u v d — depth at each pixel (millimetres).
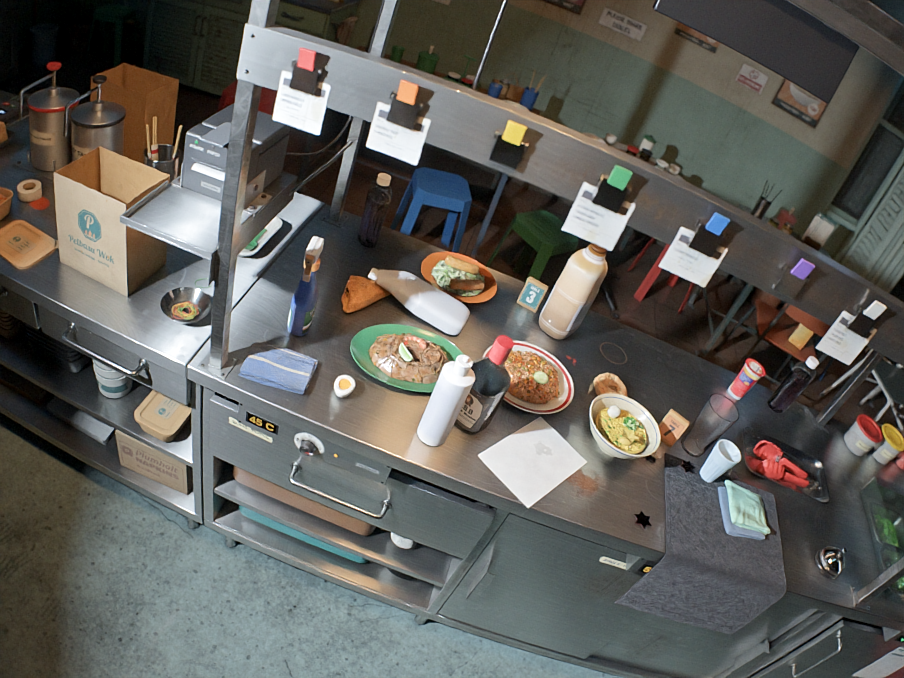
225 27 3588
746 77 3534
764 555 1262
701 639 1552
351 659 1688
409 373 1319
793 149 3727
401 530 1418
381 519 1409
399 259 1662
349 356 1341
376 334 1393
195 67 3807
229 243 1001
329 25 3513
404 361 1320
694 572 1204
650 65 3666
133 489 1845
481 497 1203
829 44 1142
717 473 1354
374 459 1205
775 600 1216
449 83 784
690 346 3542
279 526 1688
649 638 1592
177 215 1068
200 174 1102
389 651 1744
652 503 1292
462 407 1245
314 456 1323
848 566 1314
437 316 1460
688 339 3592
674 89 3720
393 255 1667
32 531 1592
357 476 1330
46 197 1397
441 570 1606
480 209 3584
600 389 1487
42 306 1189
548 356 1521
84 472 1815
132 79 1606
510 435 1315
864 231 3883
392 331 1416
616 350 1668
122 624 1512
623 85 3792
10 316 1501
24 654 1316
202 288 1347
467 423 1255
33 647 1343
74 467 1812
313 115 829
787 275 798
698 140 3882
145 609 1574
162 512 1828
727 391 1699
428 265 1652
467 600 1606
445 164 4274
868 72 3253
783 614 1414
